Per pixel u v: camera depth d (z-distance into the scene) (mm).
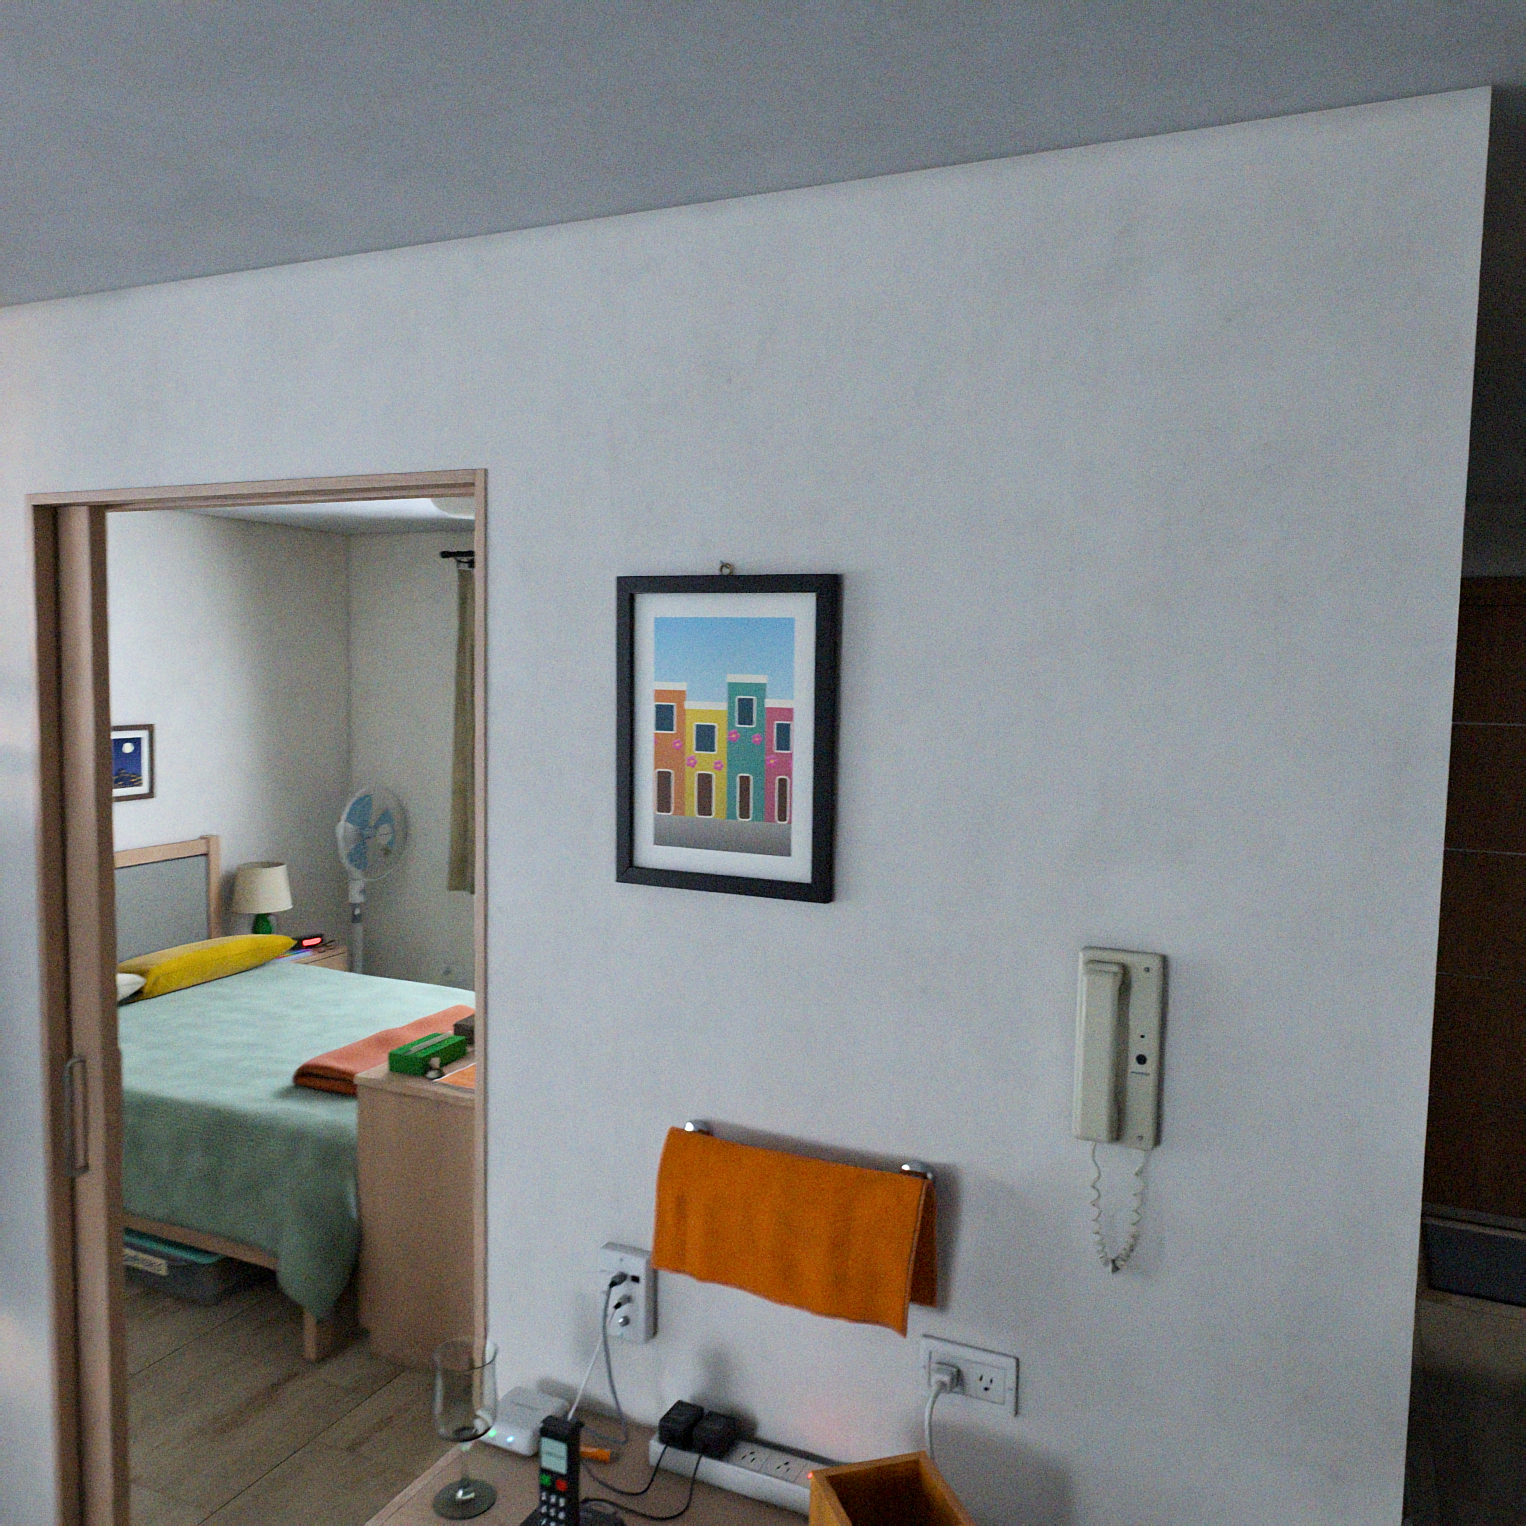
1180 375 1358
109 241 1769
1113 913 1426
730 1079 1643
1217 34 1135
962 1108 1515
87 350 2045
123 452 2026
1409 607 1282
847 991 1567
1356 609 1303
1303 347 1307
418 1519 1540
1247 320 1327
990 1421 1527
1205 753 1373
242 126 1372
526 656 1731
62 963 2212
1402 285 1266
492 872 1779
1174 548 1372
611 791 1689
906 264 1475
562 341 1674
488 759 1769
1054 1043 1463
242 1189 3381
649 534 1639
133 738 5046
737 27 1138
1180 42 1150
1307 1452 1378
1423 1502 2833
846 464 1522
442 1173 3185
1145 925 1412
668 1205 1593
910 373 1481
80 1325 2277
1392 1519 1346
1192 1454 1429
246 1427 3028
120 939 4972
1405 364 1269
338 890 6151
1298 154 1297
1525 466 3470
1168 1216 1423
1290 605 1328
